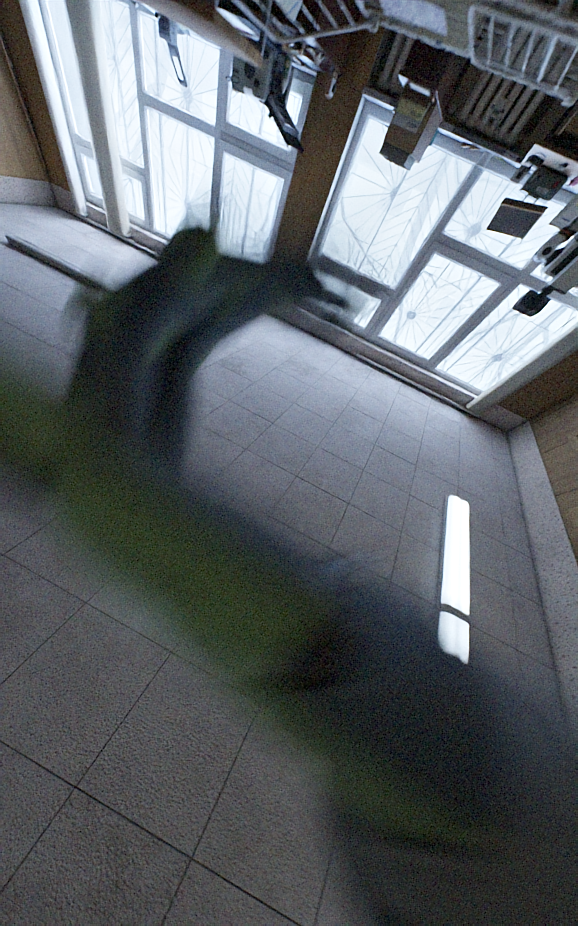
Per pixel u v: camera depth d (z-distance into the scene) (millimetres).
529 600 1985
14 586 1179
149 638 1203
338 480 2181
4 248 2903
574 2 1706
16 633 1089
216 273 52
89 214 3962
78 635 1140
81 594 1231
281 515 1813
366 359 3744
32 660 1055
